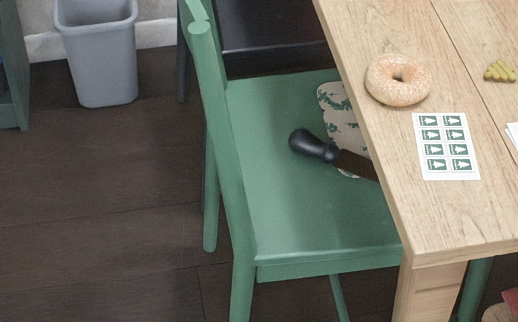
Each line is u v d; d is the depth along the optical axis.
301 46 1.637
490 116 1.070
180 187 1.992
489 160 1.017
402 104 1.070
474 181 0.994
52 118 2.149
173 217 1.930
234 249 1.276
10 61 1.957
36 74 2.264
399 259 1.353
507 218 0.956
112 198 1.968
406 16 1.208
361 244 1.304
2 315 1.747
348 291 1.794
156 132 2.115
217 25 1.570
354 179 1.395
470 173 1.002
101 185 1.995
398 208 0.967
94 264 1.840
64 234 1.896
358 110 1.086
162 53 2.321
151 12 2.269
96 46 2.020
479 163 1.014
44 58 2.295
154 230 1.905
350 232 1.320
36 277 1.815
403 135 1.046
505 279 1.812
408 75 1.090
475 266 1.391
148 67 2.282
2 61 2.012
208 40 0.987
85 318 1.746
